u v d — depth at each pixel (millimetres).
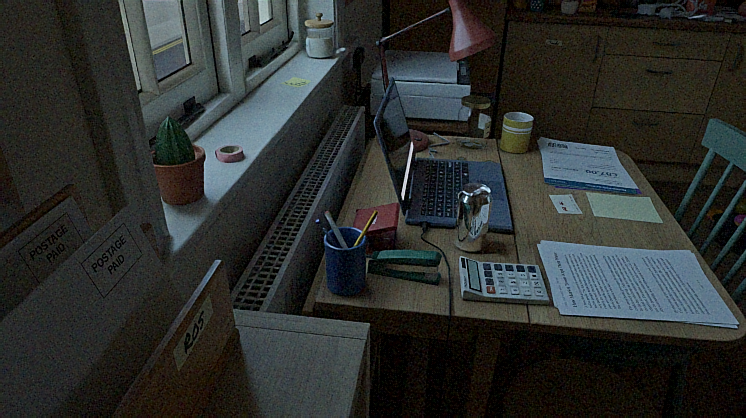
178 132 683
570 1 2517
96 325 265
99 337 266
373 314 858
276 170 1099
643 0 2860
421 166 1295
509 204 1166
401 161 1131
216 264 331
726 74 2553
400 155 1134
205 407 317
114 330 277
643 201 1185
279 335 373
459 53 1199
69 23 444
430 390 1613
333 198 1248
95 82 470
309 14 1534
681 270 946
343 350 361
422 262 891
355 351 360
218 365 335
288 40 1468
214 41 1029
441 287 899
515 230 1067
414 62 1851
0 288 257
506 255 987
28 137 419
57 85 446
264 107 1087
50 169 447
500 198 1152
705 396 1595
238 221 905
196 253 749
